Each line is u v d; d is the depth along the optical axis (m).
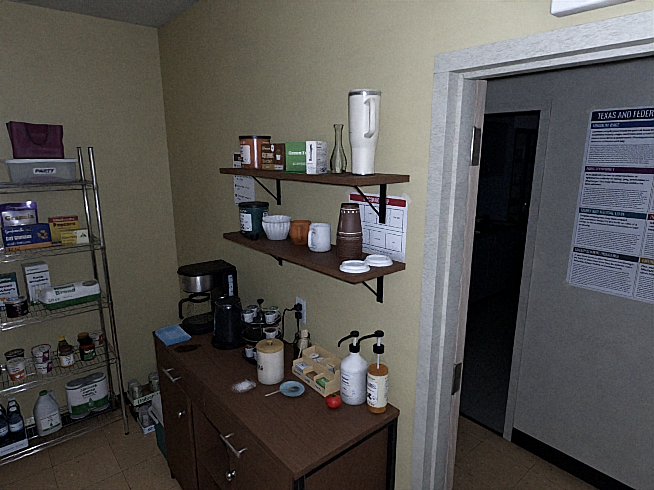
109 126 2.615
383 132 1.358
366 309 1.550
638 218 1.945
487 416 2.872
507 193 5.324
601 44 0.858
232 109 2.098
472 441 2.625
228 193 2.269
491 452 2.529
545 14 0.940
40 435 2.428
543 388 2.419
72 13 2.390
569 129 2.113
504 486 2.273
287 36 1.669
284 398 1.551
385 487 1.573
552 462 2.437
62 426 2.524
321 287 1.745
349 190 1.522
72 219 2.485
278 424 1.404
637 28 0.809
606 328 2.119
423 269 1.301
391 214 1.383
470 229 1.351
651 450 2.046
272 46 1.757
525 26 0.976
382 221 1.411
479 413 2.905
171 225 2.984
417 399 1.403
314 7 1.522
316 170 1.322
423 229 1.293
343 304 1.650
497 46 1.022
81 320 2.709
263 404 1.514
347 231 1.386
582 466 2.311
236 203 2.214
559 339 2.307
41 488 2.256
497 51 1.024
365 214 1.478
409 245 1.345
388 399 1.531
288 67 1.694
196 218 2.664
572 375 2.282
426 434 1.405
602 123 1.998
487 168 5.044
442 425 1.434
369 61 1.359
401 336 1.433
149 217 2.874
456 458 2.480
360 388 1.496
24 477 2.332
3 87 2.251
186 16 2.341
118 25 2.550
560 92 2.119
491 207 5.519
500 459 2.472
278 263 1.980
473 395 3.119
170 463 2.230
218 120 2.232
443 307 1.322
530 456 2.497
